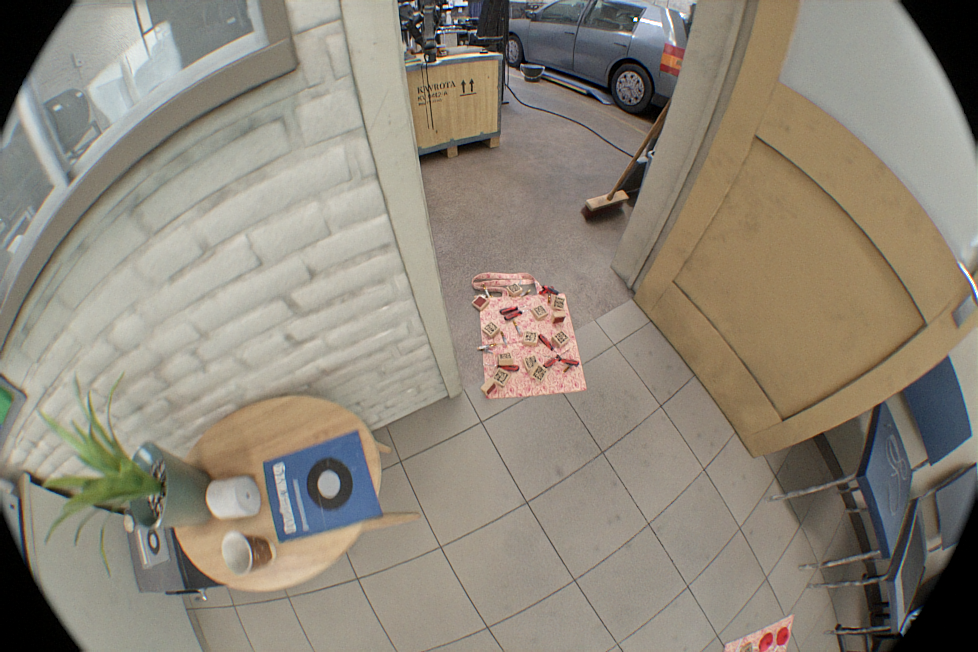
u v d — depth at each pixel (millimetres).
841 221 353
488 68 1516
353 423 469
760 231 596
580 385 1022
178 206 205
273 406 477
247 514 329
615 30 2196
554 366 1058
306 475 408
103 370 223
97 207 122
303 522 364
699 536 692
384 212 383
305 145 256
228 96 134
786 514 652
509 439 928
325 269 398
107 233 148
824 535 530
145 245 199
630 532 737
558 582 668
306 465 418
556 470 867
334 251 383
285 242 328
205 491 339
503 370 1023
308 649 479
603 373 1050
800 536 576
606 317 1187
